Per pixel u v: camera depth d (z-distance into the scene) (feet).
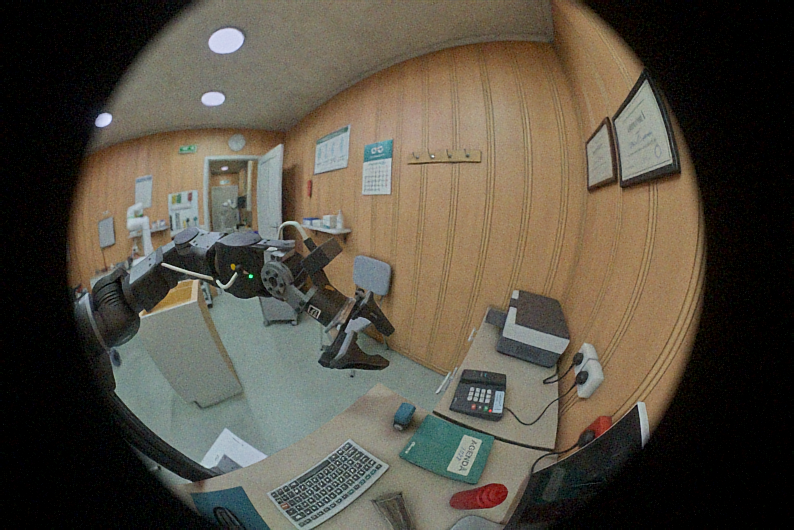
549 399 1.070
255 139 6.637
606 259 1.082
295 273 0.754
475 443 0.858
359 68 3.554
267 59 2.269
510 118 2.243
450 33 1.842
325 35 1.986
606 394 0.385
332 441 0.961
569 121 1.507
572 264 2.101
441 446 0.894
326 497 0.418
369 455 0.853
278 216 6.478
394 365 4.608
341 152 5.126
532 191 2.394
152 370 1.487
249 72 2.497
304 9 0.990
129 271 1.994
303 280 0.837
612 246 0.973
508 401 1.251
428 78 2.919
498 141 2.541
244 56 1.759
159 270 0.446
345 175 5.210
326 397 3.376
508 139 2.410
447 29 1.730
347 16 1.462
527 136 2.166
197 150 4.429
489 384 1.444
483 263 3.243
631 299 0.522
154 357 1.089
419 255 4.140
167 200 3.867
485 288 3.287
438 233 3.745
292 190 7.770
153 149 2.365
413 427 1.152
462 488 0.493
